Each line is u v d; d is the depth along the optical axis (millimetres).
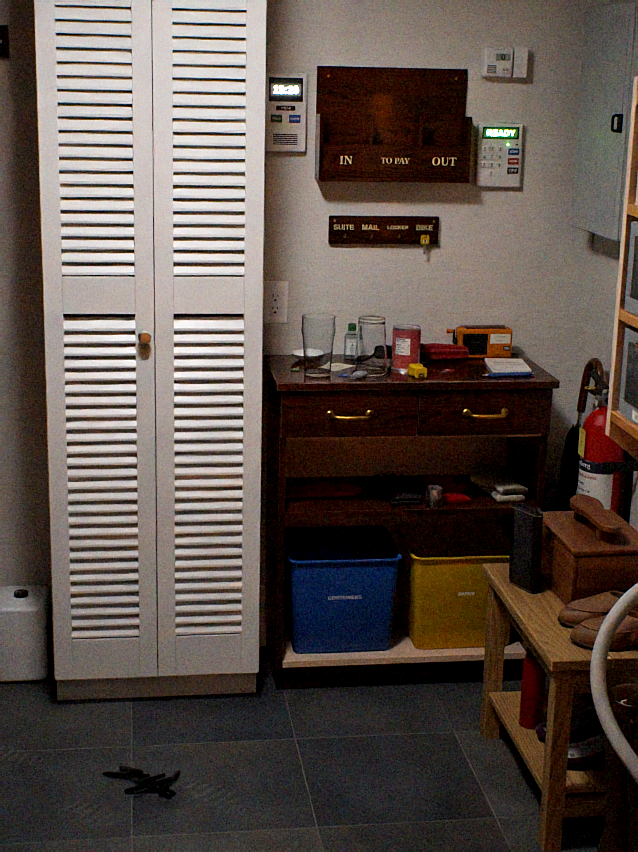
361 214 3563
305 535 3724
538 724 3070
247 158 3123
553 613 2951
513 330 3703
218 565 3375
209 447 3295
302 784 3086
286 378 3324
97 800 2998
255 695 3523
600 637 2489
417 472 3742
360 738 3306
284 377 3334
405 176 3467
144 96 3056
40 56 3004
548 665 2733
